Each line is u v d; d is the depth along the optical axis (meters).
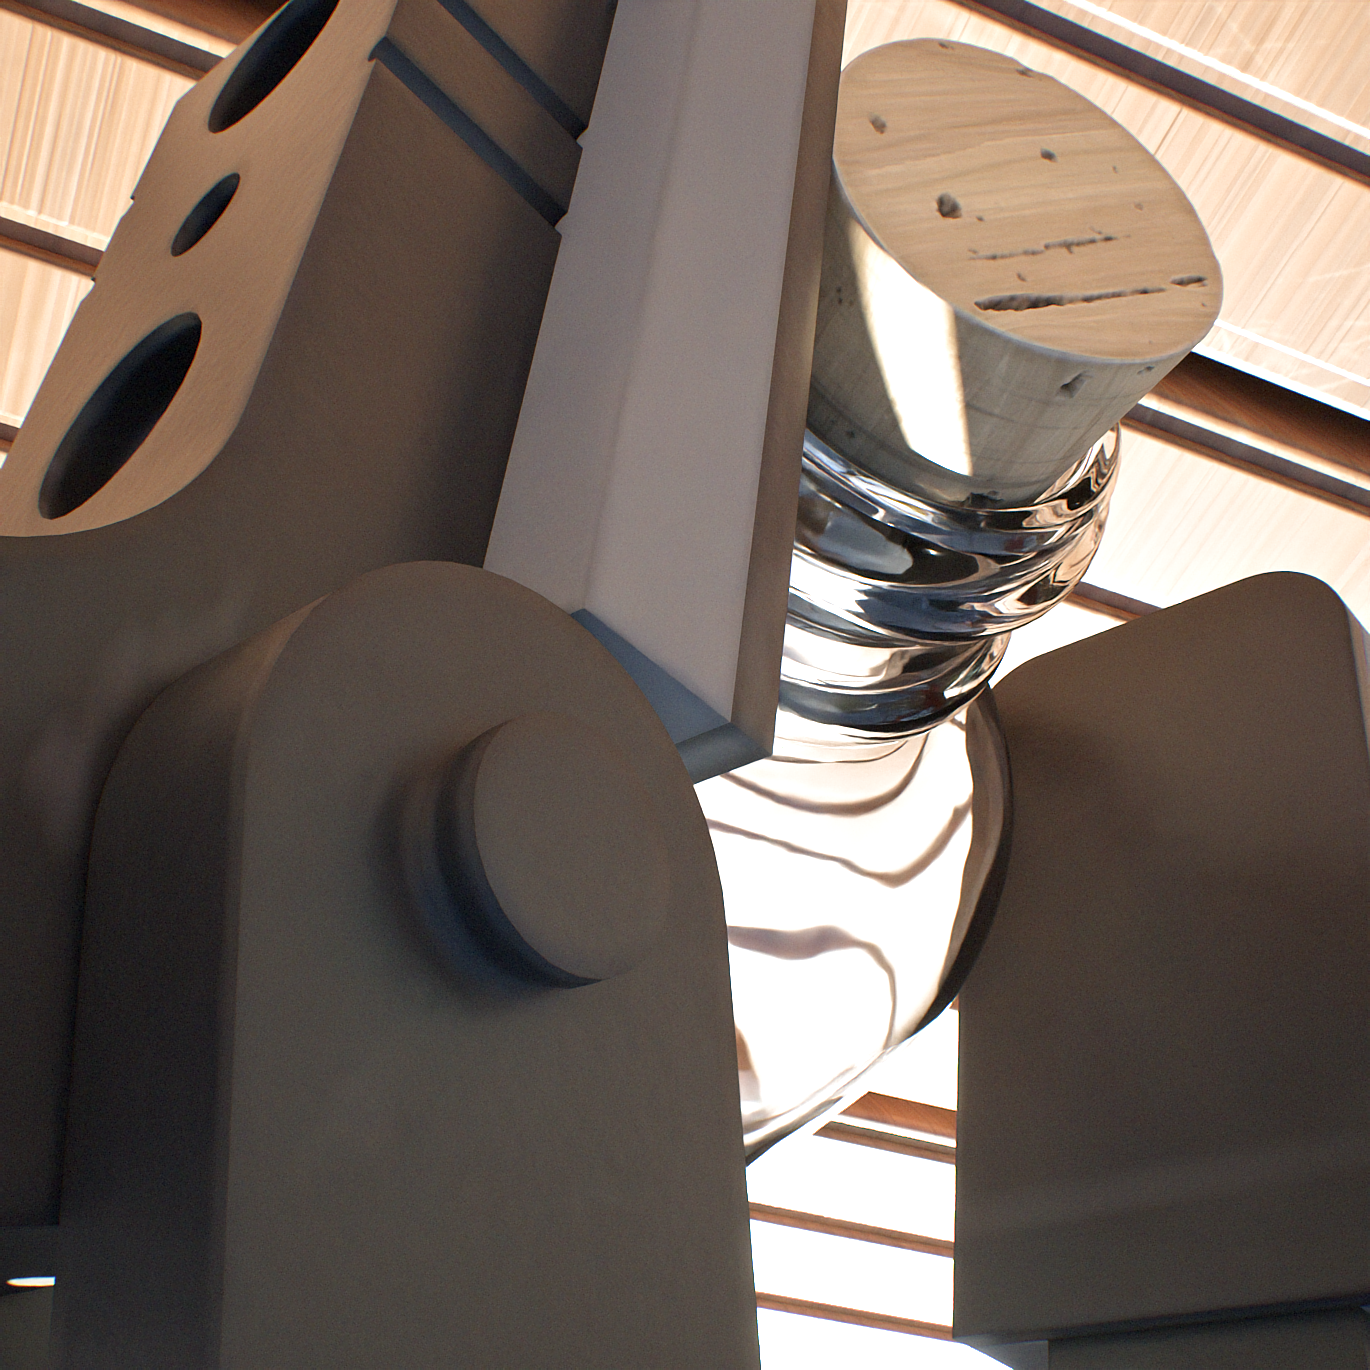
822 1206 0.322
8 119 0.186
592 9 0.054
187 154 0.053
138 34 0.184
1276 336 0.214
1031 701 0.094
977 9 0.187
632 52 0.052
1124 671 0.091
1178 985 0.078
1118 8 0.188
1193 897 0.080
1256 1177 0.071
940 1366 0.360
